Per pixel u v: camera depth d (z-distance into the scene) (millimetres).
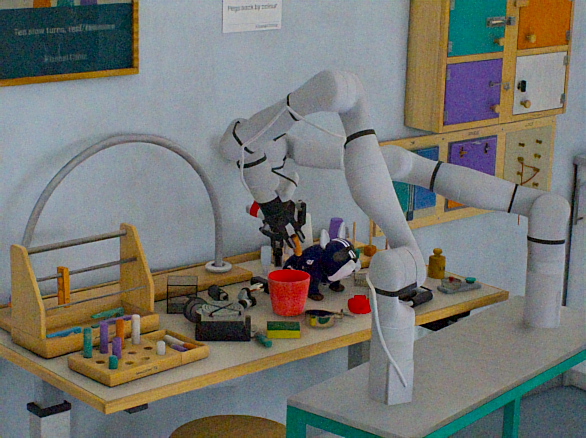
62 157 3471
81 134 3495
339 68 4051
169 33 3612
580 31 4787
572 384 5130
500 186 3438
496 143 4576
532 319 3446
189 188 3767
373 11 4095
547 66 4465
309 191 4075
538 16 4380
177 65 3652
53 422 3286
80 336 3166
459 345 3299
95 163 3542
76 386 2969
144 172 3653
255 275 3789
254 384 4091
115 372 2970
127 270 3366
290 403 2944
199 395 3953
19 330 3180
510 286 4828
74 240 3244
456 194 3444
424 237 4466
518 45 4344
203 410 3975
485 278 4724
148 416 3841
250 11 3777
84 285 3600
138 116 3601
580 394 5052
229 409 4044
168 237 3754
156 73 3611
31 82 3345
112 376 2959
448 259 4570
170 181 3718
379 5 4107
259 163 3219
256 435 3455
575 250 4976
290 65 3920
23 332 3168
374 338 2917
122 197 3622
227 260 3866
